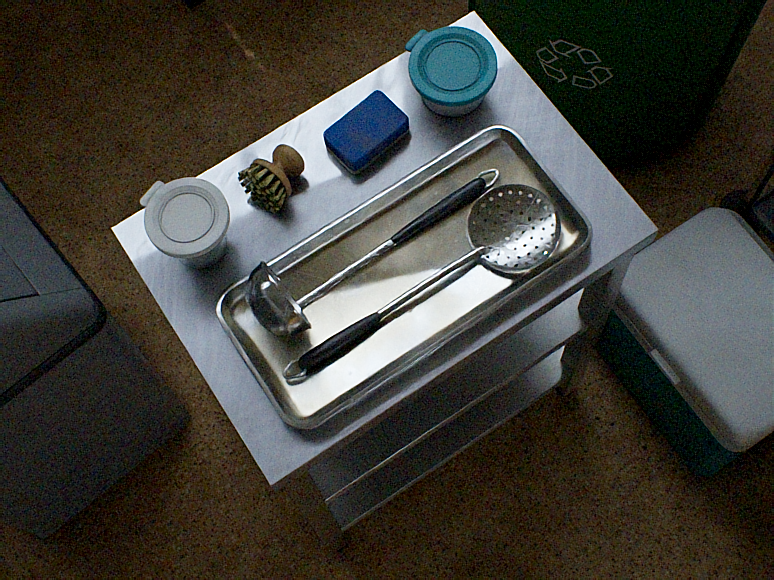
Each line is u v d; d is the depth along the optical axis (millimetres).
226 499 2108
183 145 2400
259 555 2065
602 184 1449
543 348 1715
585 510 2062
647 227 1423
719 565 2012
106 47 2505
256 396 1369
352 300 1405
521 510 2069
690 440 1972
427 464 1940
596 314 1678
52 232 2339
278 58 2469
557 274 1406
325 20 2499
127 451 2038
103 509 2114
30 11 2554
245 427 1355
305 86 2438
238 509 2099
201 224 1364
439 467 2108
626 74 1954
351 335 1371
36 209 2362
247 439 1349
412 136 1492
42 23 2540
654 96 2039
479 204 1432
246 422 1357
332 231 1426
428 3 2501
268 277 1310
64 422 1760
